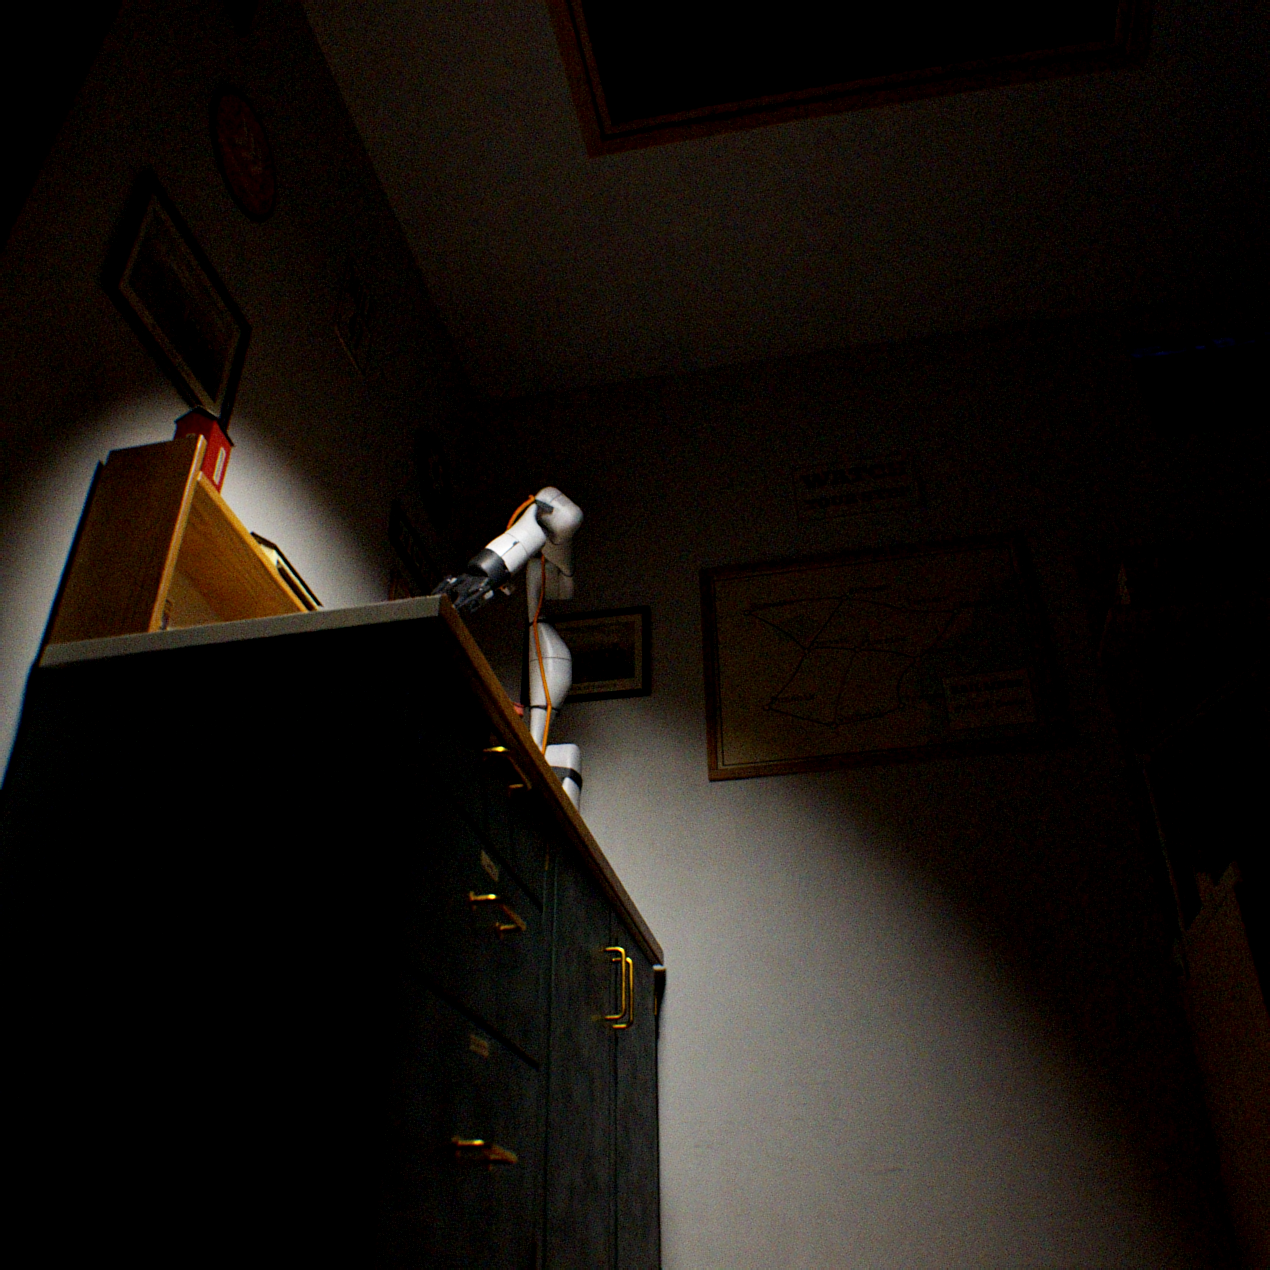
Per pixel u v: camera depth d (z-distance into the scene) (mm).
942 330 3327
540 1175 1486
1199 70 2620
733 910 2558
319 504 2333
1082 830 2489
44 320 1512
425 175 2878
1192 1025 2171
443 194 2927
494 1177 1311
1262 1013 1763
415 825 1207
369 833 1199
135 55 1792
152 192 1785
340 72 2633
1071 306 3245
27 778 1332
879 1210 2178
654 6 2505
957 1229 2132
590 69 2630
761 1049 2386
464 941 1313
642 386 3472
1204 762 2481
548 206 2963
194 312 1903
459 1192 1198
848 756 2692
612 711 2894
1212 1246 2025
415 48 2586
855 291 3205
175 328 1838
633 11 2515
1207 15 2504
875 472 3113
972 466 3065
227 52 2115
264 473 2108
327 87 2597
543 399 3529
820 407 3283
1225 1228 2035
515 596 3149
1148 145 2797
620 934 2160
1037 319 3288
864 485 3097
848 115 2740
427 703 1286
